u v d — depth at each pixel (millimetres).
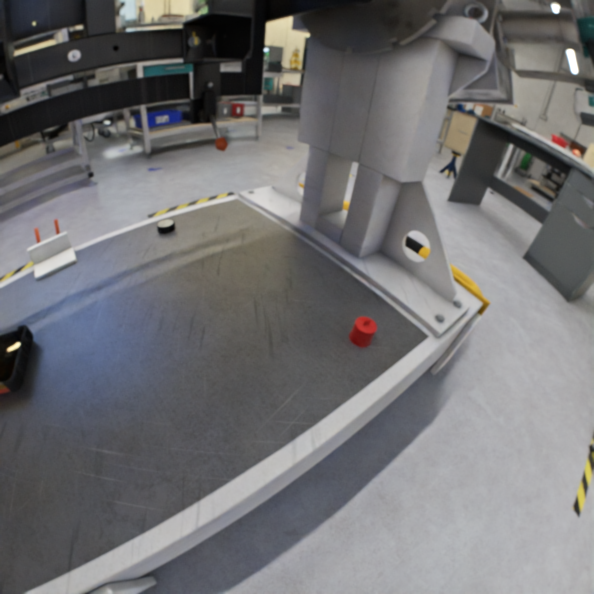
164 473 365
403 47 302
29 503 308
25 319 518
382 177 511
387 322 568
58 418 395
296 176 811
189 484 360
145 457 376
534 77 253
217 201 875
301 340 523
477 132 1425
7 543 265
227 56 351
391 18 256
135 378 452
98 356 473
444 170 2537
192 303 565
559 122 3560
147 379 453
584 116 207
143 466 368
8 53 138
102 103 367
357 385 472
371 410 496
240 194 890
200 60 316
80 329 509
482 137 1467
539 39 178
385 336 544
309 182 677
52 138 2518
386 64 348
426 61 294
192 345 501
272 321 547
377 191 539
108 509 325
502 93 320
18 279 605
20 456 347
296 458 394
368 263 671
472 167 1684
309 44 422
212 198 1494
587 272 1067
